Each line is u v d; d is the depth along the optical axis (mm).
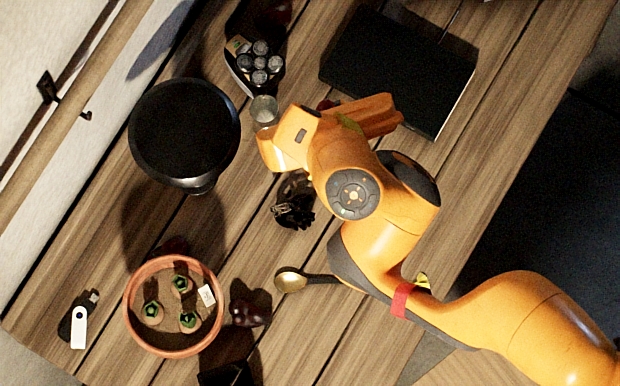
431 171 2724
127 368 2652
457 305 2155
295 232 2701
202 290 2495
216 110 2427
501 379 2818
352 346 2655
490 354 2829
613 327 3515
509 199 3585
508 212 3579
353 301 2673
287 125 2275
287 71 2768
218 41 2782
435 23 2785
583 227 3569
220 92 2439
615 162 3602
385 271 2236
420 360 3504
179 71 2659
